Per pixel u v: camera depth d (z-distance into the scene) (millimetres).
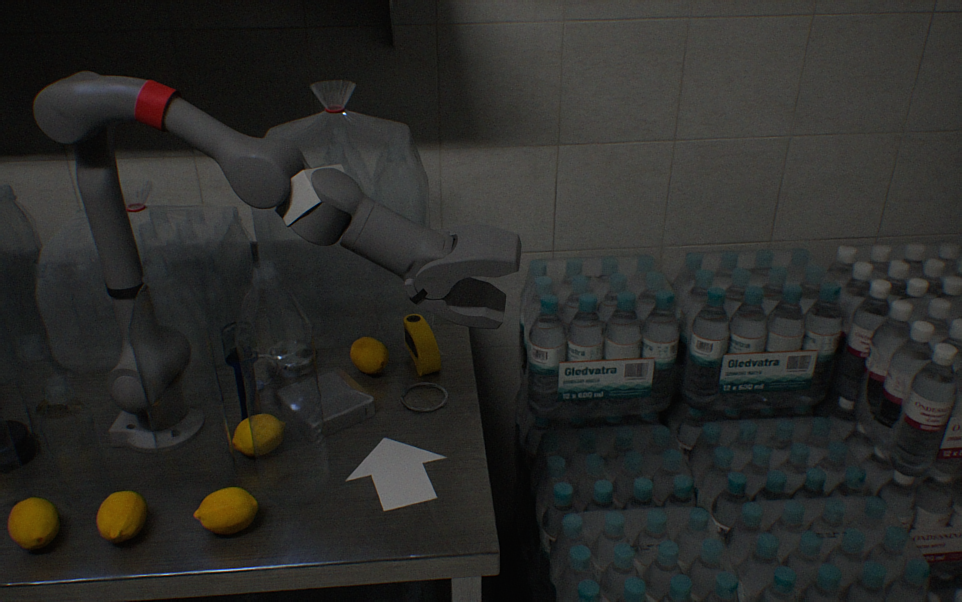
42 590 977
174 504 1080
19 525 986
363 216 973
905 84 1513
